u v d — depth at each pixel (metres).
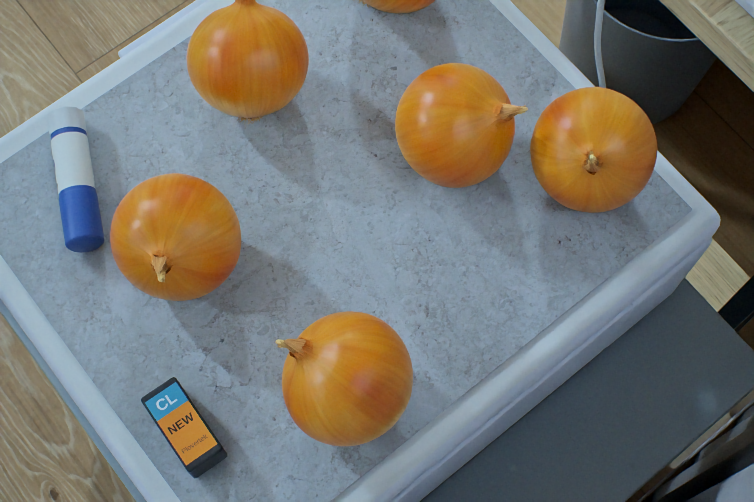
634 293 0.733
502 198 0.749
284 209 0.746
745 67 0.814
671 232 0.744
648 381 0.863
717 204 1.567
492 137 0.696
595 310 0.725
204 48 0.709
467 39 0.792
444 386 0.704
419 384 0.705
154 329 0.716
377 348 0.637
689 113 1.617
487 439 0.794
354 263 0.733
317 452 0.690
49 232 0.739
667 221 0.744
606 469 0.839
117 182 0.752
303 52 0.727
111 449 0.696
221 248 0.674
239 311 0.721
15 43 1.652
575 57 1.520
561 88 0.779
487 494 0.832
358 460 0.688
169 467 0.686
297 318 0.720
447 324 0.719
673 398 0.858
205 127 0.767
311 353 0.638
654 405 0.856
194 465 0.660
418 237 0.739
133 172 0.755
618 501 0.831
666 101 1.529
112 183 0.752
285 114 0.770
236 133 0.765
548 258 0.735
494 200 0.749
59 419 1.456
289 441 0.692
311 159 0.759
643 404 0.856
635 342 0.873
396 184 0.753
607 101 0.692
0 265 0.734
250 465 0.687
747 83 0.824
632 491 0.833
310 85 0.778
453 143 0.689
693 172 1.584
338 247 0.737
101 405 0.702
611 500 0.831
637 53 1.397
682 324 0.879
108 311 0.720
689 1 0.821
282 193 0.750
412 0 0.753
